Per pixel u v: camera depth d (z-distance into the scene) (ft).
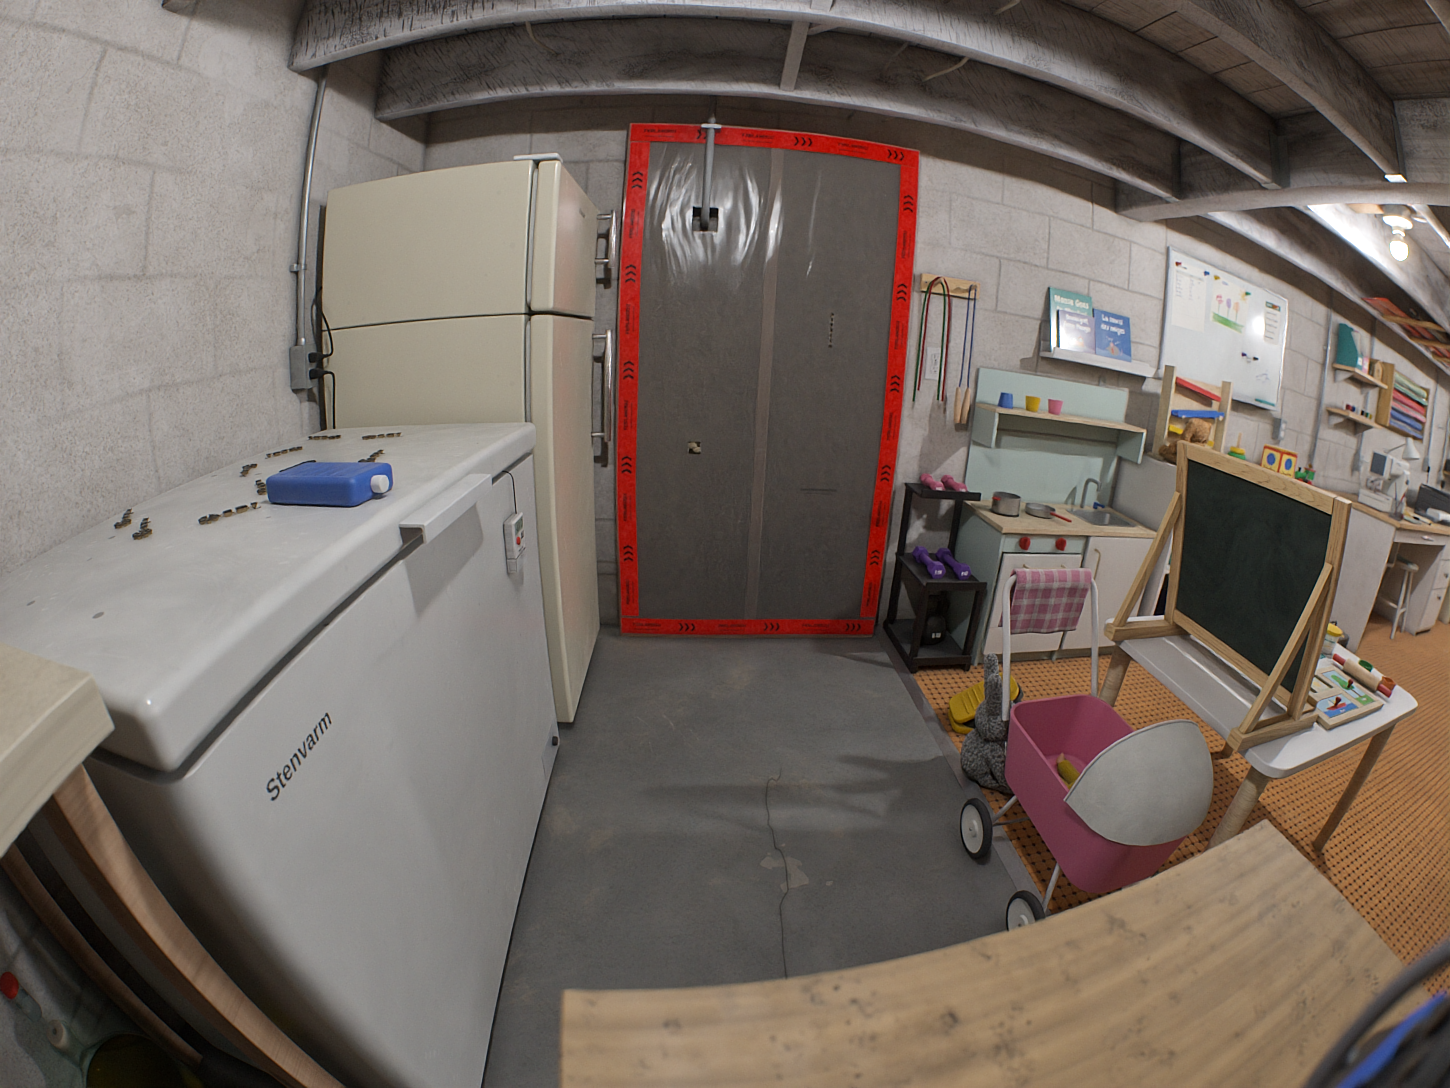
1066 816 2.873
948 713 5.530
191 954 0.757
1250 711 2.390
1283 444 7.187
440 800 2.177
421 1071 1.400
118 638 0.829
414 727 2.007
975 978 0.727
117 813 0.746
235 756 0.958
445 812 2.212
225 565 1.287
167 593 1.074
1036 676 6.257
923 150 5.457
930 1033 0.640
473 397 3.917
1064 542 5.937
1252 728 2.388
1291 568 2.441
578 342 4.788
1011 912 3.125
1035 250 5.940
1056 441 6.750
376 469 1.982
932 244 5.852
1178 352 6.461
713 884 3.574
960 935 3.151
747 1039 0.639
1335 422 6.991
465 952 2.138
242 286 2.690
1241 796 2.484
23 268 0.852
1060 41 2.823
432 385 3.845
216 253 2.337
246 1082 1.337
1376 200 2.378
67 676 0.533
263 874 0.960
